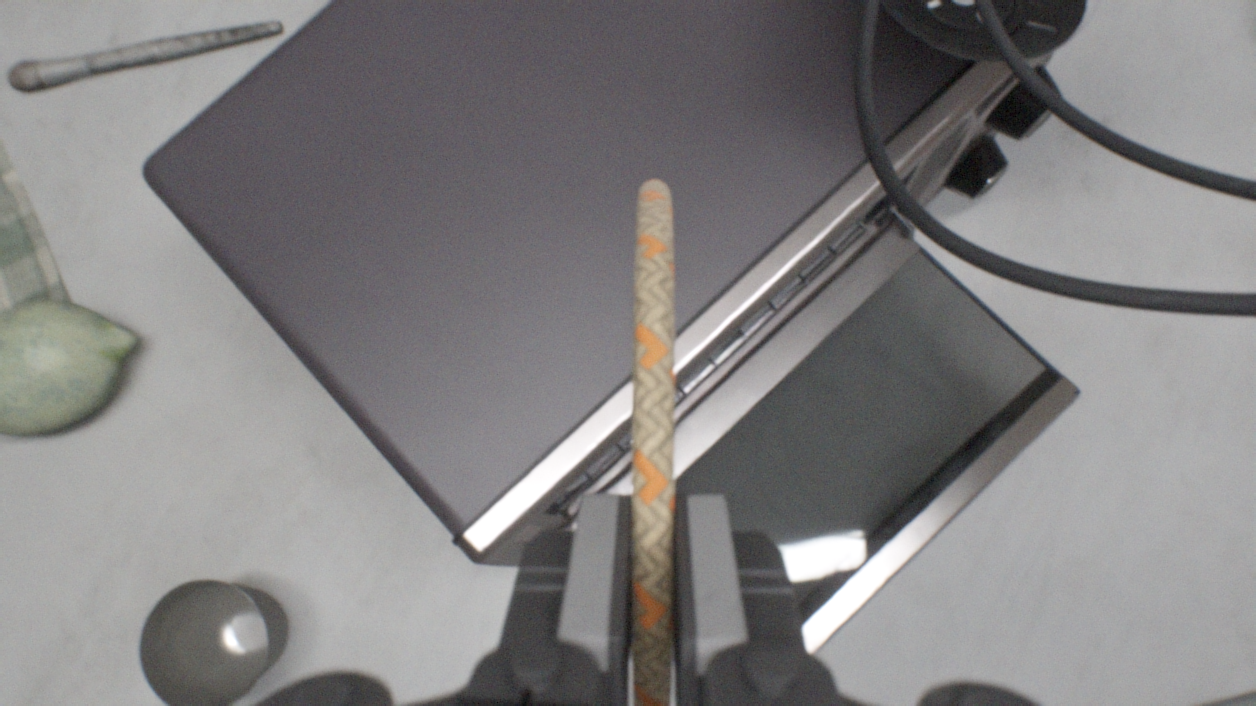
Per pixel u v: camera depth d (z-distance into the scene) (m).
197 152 0.425
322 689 0.086
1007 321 0.594
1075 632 0.564
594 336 0.405
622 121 0.419
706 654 0.098
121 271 0.622
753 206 0.411
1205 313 0.165
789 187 0.412
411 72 0.427
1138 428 0.581
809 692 0.088
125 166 0.633
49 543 0.596
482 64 0.426
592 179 0.416
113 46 0.647
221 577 0.589
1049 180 0.607
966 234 0.604
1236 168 0.604
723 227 0.410
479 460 0.399
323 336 0.410
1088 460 0.579
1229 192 0.172
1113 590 0.567
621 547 0.116
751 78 0.420
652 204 0.149
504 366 0.404
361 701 0.087
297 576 0.587
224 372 0.609
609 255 0.410
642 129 0.418
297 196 0.420
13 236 0.626
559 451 0.398
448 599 0.581
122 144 0.635
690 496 0.129
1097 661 0.561
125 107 0.639
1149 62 0.617
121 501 0.598
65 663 0.584
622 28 0.426
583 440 0.398
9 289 0.620
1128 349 0.589
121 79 0.643
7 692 0.583
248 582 0.588
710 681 0.089
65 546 0.595
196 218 0.420
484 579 0.582
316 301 0.412
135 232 0.625
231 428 0.603
